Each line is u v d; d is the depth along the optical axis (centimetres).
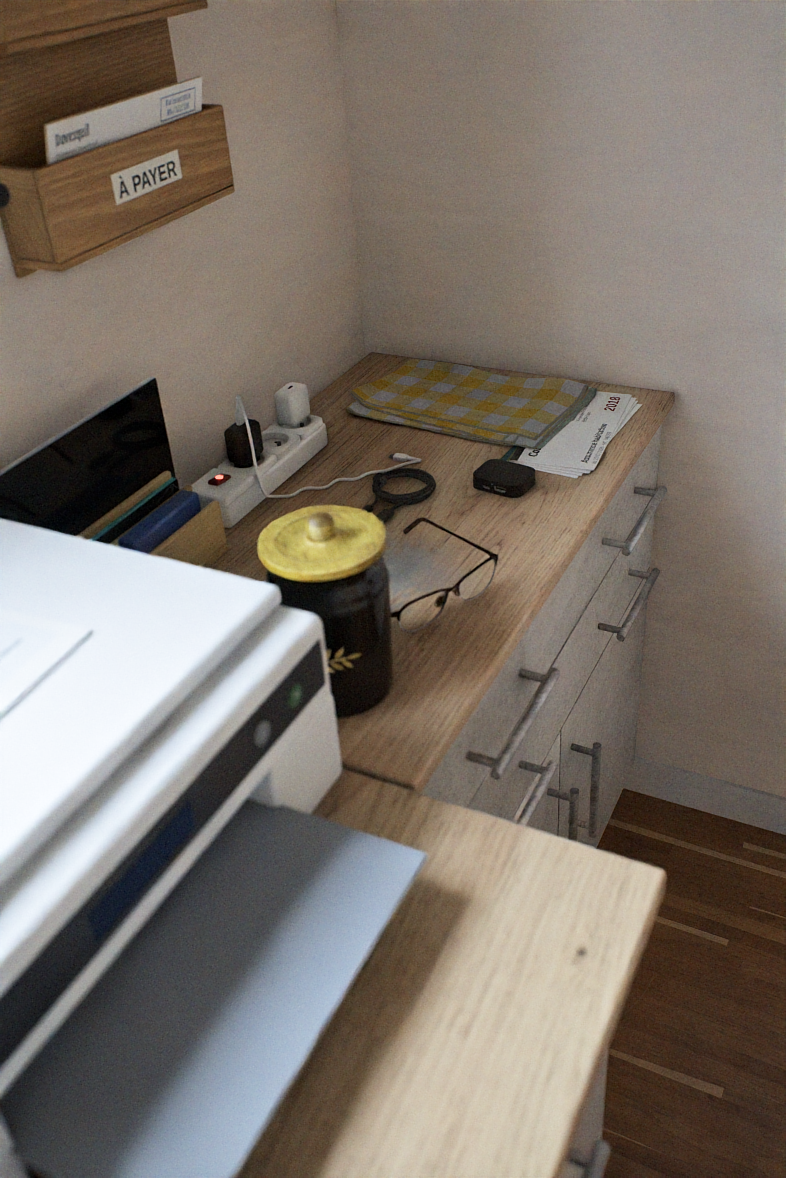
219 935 64.8
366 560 82.2
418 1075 61.1
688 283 131.6
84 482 101.3
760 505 142.8
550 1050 61.9
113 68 101.1
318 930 64.7
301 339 141.8
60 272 101.3
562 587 113.8
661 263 131.8
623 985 65.2
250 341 131.4
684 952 153.0
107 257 106.5
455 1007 64.5
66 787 58.1
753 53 115.6
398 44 132.3
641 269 133.3
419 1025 63.7
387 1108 59.6
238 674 68.2
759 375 133.7
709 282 130.4
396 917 70.2
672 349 136.9
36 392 101.7
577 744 132.2
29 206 91.3
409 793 79.4
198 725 64.4
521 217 136.7
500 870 72.9
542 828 127.7
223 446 130.9
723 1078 137.4
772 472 139.6
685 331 134.9
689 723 167.7
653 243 131.0
